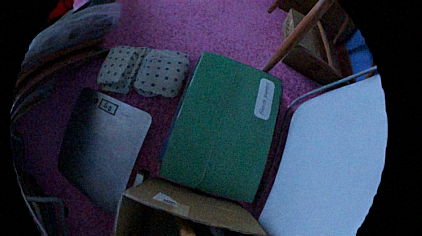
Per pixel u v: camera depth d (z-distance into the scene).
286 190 0.311
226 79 0.405
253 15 0.527
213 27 0.508
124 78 0.406
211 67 0.410
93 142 0.400
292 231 0.225
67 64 0.312
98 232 0.384
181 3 0.531
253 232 0.200
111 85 0.429
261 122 0.390
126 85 0.419
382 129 0.083
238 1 0.543
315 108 0.306
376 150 0.098
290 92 0.471
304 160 0.292
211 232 0.261
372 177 0.091
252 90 0.404
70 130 0.404
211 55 0.416
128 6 0.537
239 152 0.378
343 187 0.160
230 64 0.413
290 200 0.283
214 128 0.384
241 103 0.397
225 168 0.372
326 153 0.236
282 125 0.427
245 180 0.367
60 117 0.448
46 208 0.314
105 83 0.409
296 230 0.217
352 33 0.303
